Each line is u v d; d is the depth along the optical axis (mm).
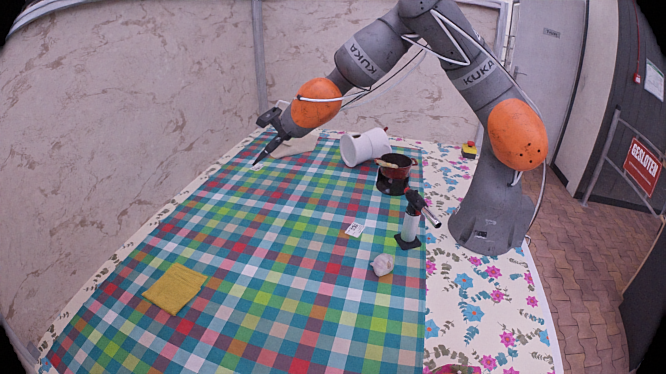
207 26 1039
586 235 1847
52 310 508
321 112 756
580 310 1270
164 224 902
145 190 889
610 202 2185
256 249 824
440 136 1499
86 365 437
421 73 1351
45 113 474
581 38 2091
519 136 591
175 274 718
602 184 2138
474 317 619
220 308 642
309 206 1012
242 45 1332
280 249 828
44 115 472
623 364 811
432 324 612
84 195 641
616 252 1629
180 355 522
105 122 681
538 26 2212
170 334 564
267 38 1442
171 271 727
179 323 593
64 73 503
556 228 1949
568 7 1973
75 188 607
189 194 1064
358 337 591
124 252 774
